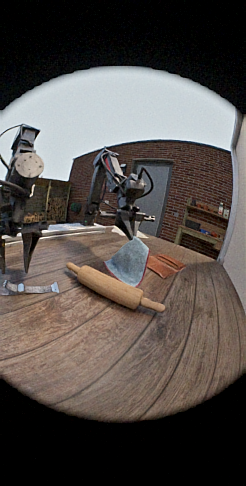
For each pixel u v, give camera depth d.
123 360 0.095
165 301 0.228
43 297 0.168
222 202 1.482
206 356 0.078
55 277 0.234
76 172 3.822
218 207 1.563
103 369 0.077
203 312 0.188
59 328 0.122
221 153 1.130
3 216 0.125
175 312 0.195
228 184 1.293
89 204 0.563
